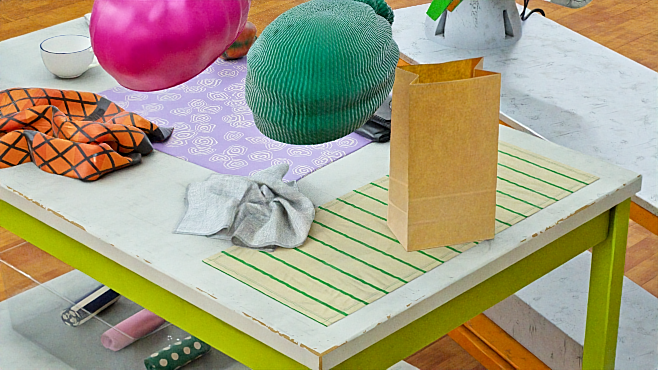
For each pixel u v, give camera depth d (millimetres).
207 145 2286
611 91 2667
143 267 1958
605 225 2193
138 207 2094
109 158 2175
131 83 1884
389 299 1856
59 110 2274
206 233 2015
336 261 1945
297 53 1700
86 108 2392
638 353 2614
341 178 2178
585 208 2091
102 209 2089
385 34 1765
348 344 1773
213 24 1866
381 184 2157
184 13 1837
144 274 1962
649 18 5174
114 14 1847
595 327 2290
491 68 2773
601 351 2297
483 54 2841
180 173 2196
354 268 1928
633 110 2586
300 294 1867
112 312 2809
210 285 1891
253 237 1999
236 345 1897
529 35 2936
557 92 2664
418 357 3187
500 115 2586
